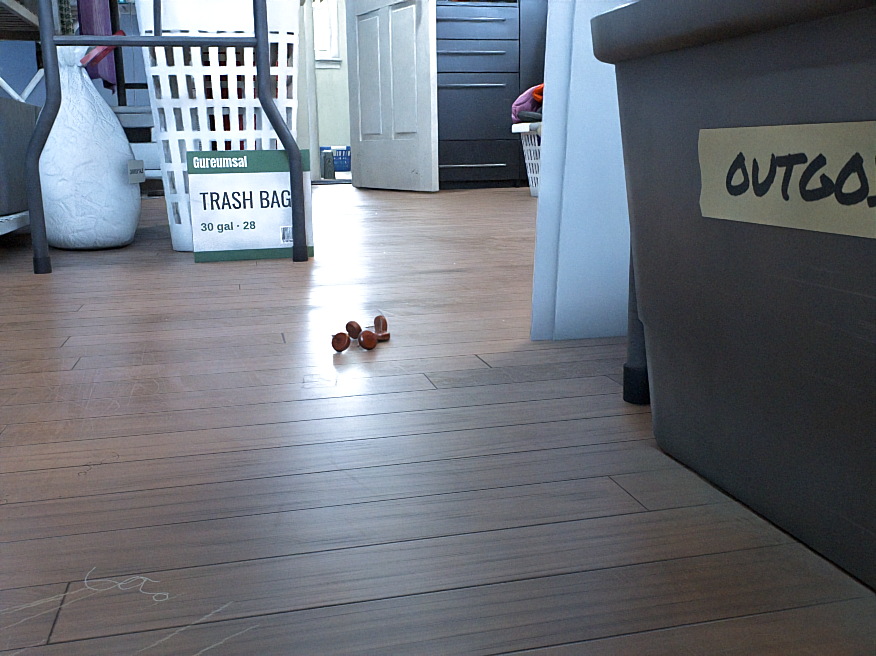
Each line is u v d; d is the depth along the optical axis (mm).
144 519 497
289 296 1248
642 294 572
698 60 465
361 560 443
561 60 840
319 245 1908
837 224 380
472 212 2795
